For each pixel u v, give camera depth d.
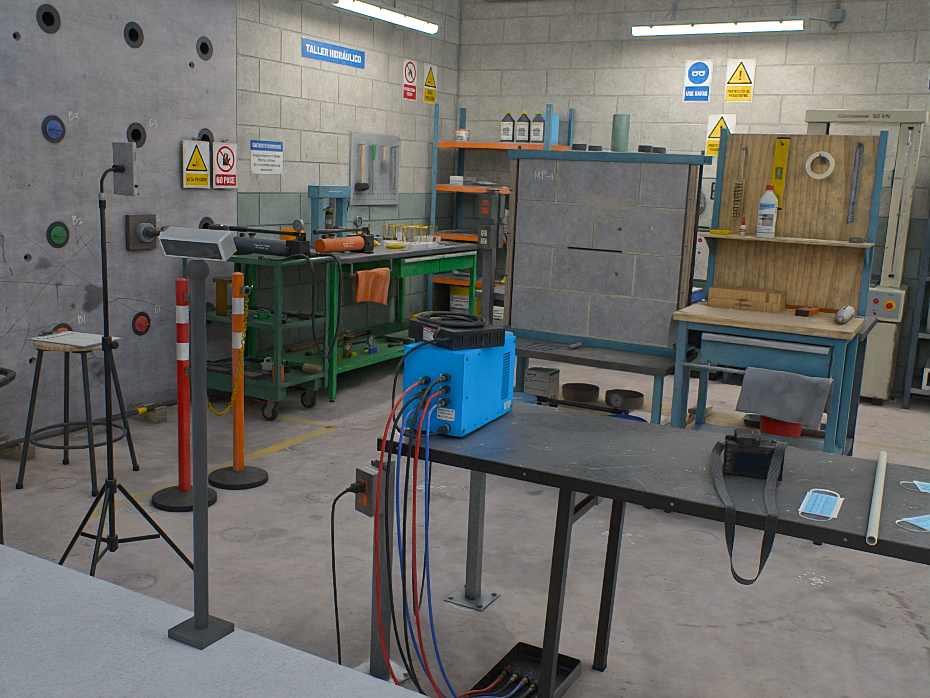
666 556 3.489
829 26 6.285
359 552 3.405
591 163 4.154
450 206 7.837
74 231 4.600
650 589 3.203
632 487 2.022
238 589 3.072
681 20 6.747
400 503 3.919
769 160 3.974
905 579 3.381
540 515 3.850
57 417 4.651
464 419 2.329
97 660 1.137
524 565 3.353
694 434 2.465
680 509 1.972
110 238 4.796
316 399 5.591
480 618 2.943
